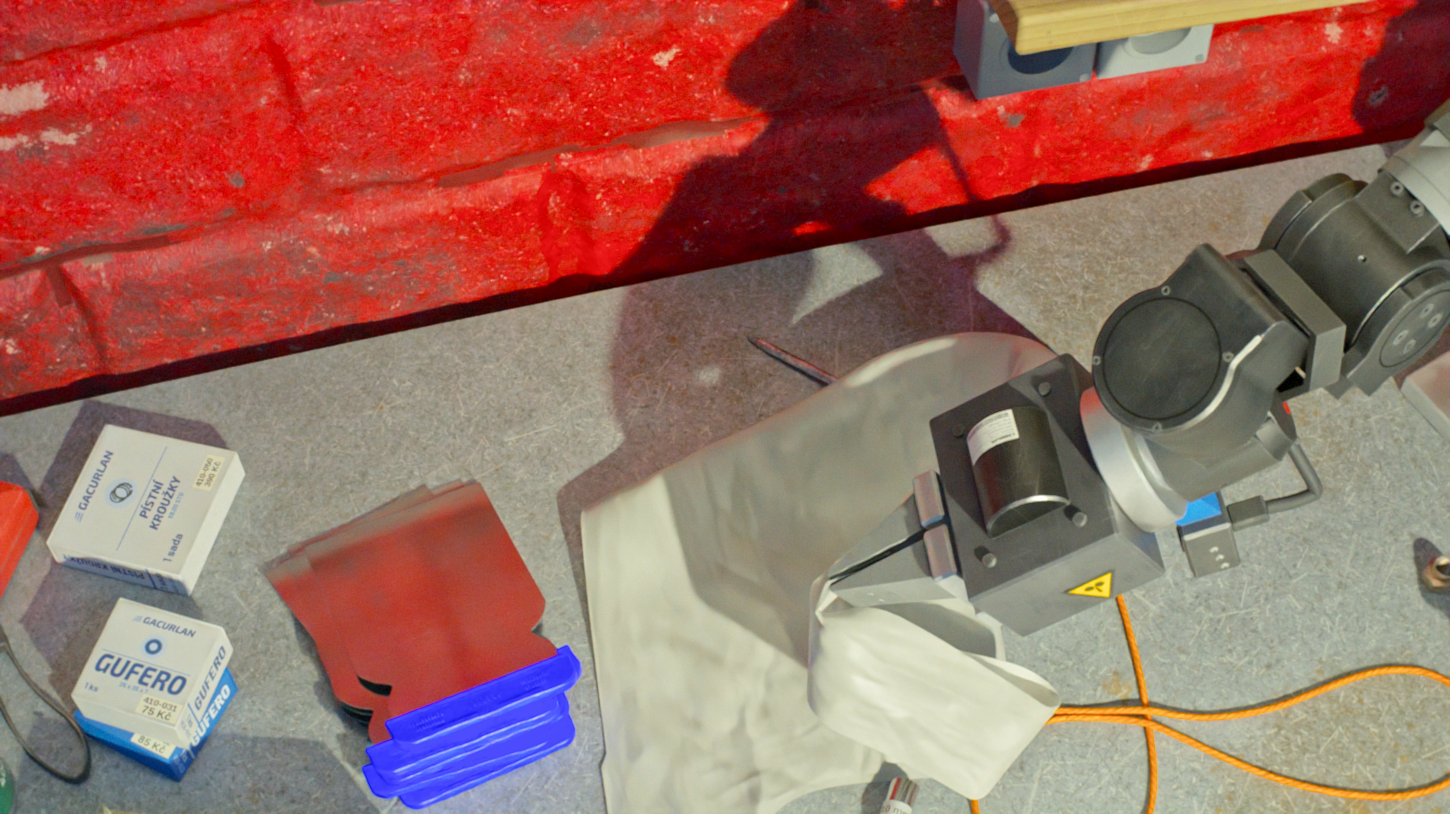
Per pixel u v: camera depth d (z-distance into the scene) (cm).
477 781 96.8
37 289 108.8
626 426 110.7
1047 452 81.6
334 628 100.9
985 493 81.7
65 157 100.7
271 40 98.9
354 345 114.6
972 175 120.5
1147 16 81.1
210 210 106.5
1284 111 122.2
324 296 114.7
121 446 107.7
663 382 112.6
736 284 116.8
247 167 104.7
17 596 104.4
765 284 116.8
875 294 116.2
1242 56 118.1
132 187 103.9
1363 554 104.6
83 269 109.0
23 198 102.0
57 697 100.6
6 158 99.6
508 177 111.9
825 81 111.4
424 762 93.4
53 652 102.2
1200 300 73.1
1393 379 111.7
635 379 112.7
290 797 97.1
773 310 115.6
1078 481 80.8
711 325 115.0
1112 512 79.3
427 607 100.9
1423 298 74.6
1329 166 122.2
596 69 105.6
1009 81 107.5
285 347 117.3
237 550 106.1
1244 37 117.7
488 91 105.2
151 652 96.7
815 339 114.2
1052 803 96.2
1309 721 98.5
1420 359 112.6
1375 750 97.3
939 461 85.6
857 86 111.6
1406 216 75.6
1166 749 97.8
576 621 103.2
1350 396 111.0
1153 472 80.6
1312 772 96.7
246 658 102.0
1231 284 72.6
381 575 103.2
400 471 109.1
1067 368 83.6
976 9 104.1
